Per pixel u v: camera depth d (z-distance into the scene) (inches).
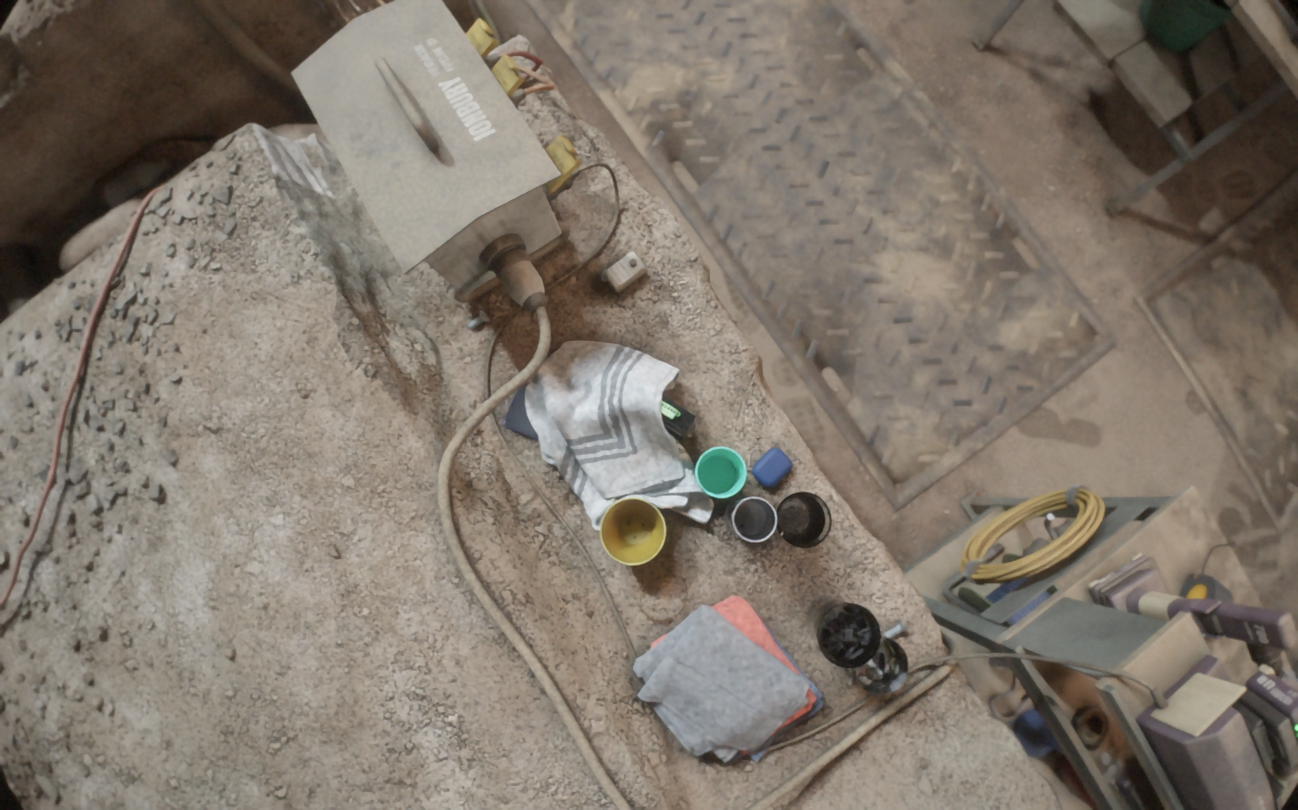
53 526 37.05
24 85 50.22
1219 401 73.15
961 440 73.98
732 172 79.85
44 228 65.53
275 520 35.11
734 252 78.33
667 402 36.46
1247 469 71.77
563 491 41.38
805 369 75.90
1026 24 81.81
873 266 77.40
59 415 37.29
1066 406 74.20
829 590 39.83
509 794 33.16
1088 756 35.74
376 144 33.45
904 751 37.56
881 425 74.60
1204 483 72.09
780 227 78.56
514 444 41.91
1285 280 75.08
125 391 37.06
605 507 39.91
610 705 35.65
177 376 36.69
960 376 75.06
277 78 63.70
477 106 33.54
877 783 36.85
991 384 74.77
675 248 43.38
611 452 39.32
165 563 36.15
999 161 78.93
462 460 38.12
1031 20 81.90
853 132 80.04
